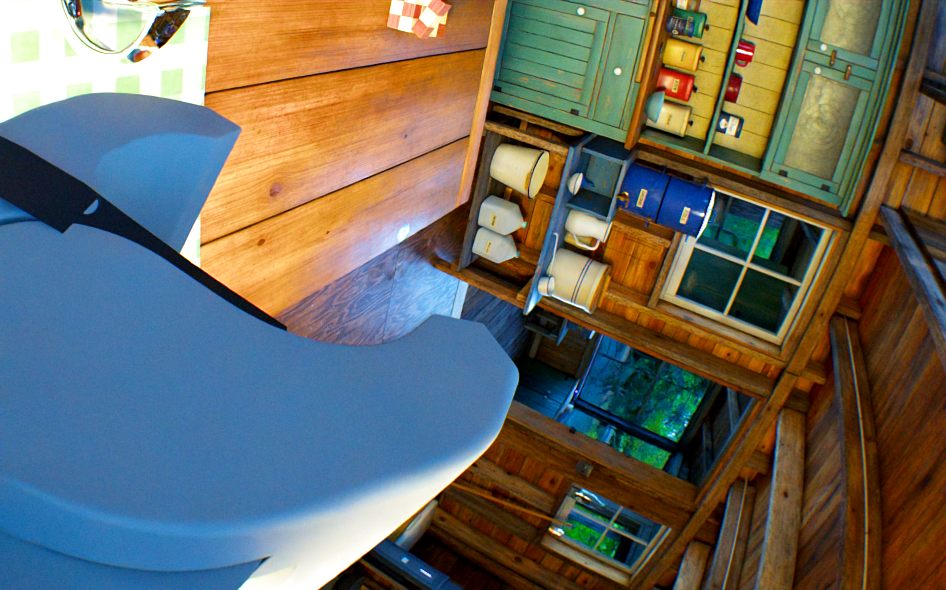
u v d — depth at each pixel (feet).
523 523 12.643
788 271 14.673
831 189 6.667
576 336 19.804
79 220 0.256
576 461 11.558
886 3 5.778
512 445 11.997
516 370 0.409
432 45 3.086
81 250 0.241
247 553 0.187
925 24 5.992
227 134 0.464
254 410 0.220
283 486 0.195
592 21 7.980
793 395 8.267
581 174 8.945
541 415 11.963
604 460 10.707
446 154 3.641
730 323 9.083
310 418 0.231
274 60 2.162
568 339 20.021
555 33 8.359
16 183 0.243
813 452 6.738
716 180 8.589
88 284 0.227
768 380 8.694
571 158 8.625
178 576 0.177
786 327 8.438
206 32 1.857
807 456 6.903
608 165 9.638
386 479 0.222
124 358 0.206
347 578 11.139
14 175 0.246
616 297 10.009
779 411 8.192
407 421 0.260
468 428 0.284
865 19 6.027
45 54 1.424
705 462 15.032
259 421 0.216
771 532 5.715
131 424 0.183
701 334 9.094
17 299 0.199
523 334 19.751
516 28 8.721
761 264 11.075
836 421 6.423
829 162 6.659
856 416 5.267
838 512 4.828
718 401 16.939
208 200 2.101
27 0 1.335
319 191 2.656
